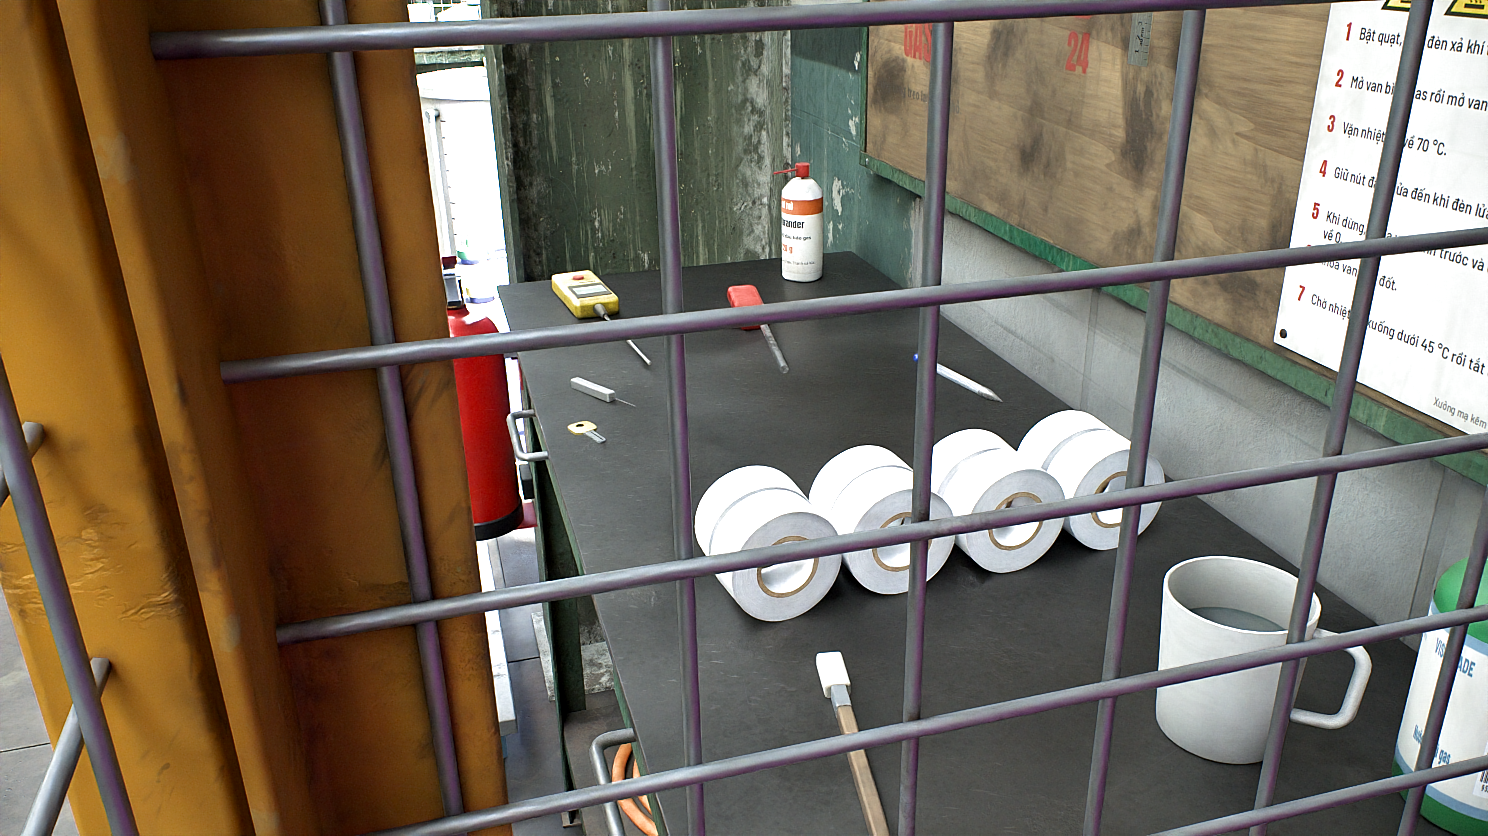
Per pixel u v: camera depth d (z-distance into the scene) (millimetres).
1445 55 660
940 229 217
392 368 198
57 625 158
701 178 1954
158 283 154
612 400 1154
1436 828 606
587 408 1140
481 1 1807
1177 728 663
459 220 3491
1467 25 645
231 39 170
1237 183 843
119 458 173
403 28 176
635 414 1124
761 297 1454
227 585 172
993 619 790
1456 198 665
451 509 215
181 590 184
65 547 176
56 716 185
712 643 771
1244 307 853
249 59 178
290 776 203
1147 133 938
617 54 1842
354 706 225
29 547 153
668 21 185
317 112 184
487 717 234
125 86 149
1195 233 896
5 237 158
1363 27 713
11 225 157
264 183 185
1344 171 742
